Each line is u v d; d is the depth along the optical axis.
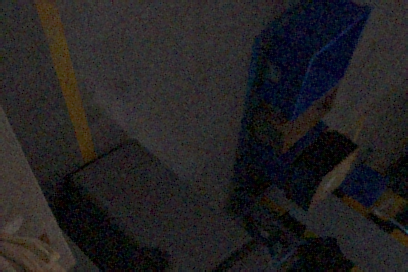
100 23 1.899
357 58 3.880
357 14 2.757
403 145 7.125
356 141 5.462
